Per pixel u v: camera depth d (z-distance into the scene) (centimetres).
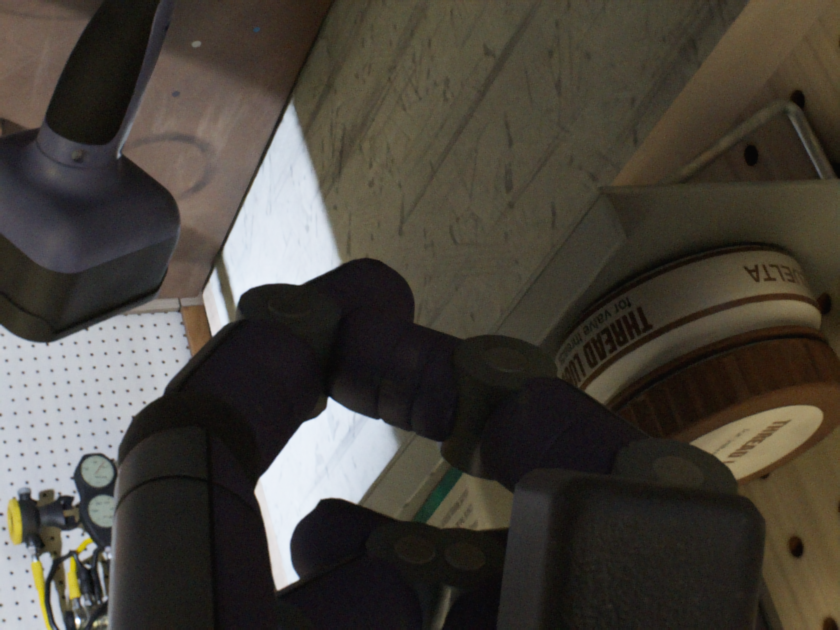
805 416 33.2
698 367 31.6
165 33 48.1
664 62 48.5
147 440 20.9
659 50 48.7
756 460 34.9
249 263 85.0
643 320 32.3
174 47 71.3
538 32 55.6
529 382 24.3
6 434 225.4
